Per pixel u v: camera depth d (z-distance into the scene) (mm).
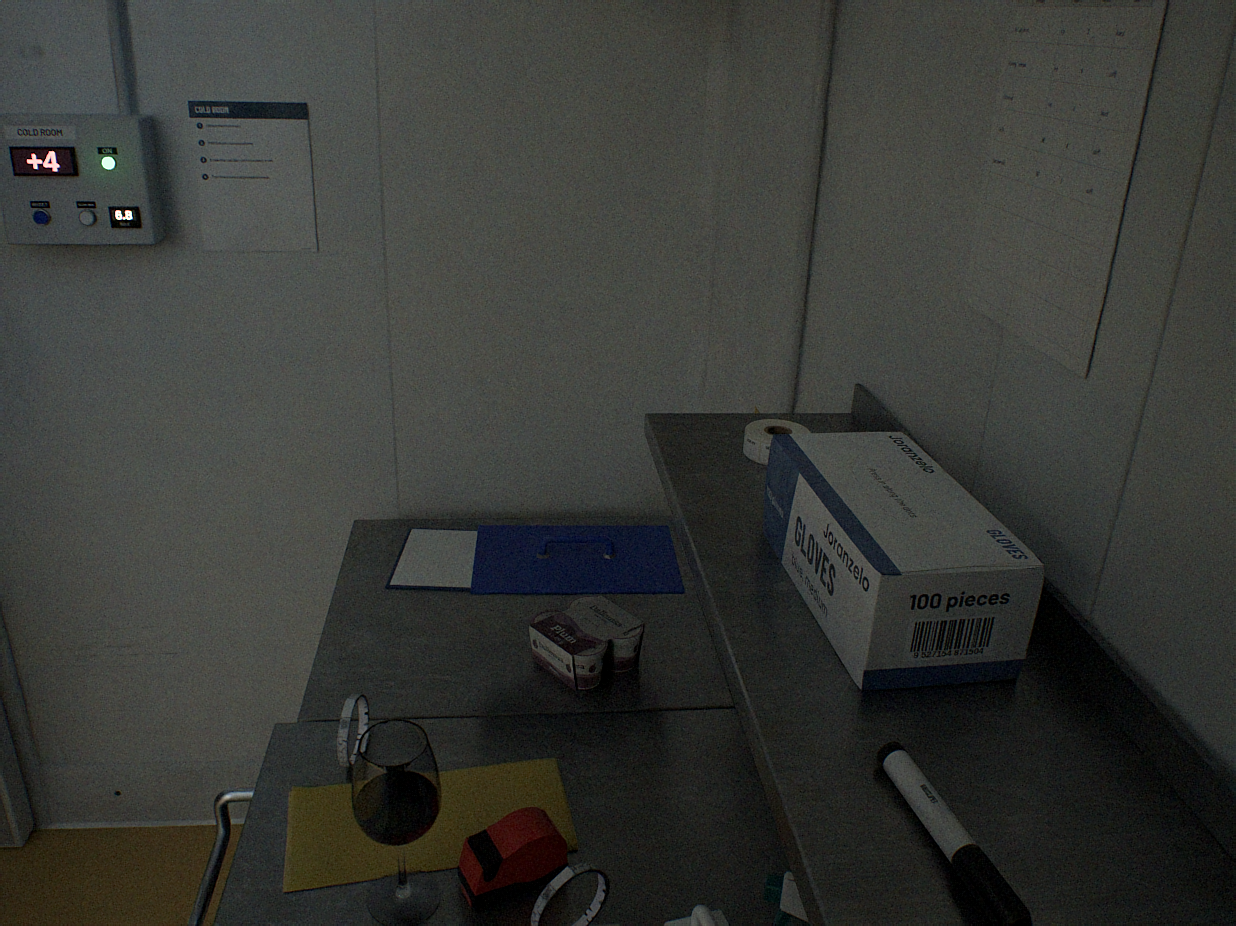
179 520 2104
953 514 722
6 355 1926
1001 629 670
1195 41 584
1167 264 616
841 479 770
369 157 1855
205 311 1936
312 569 2183
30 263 1863
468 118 1847
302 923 1066
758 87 1617
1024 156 782
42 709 2253
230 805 2393
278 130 1815
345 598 1727
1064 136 724
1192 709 595
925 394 984
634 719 1409
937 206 951
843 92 1211
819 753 615
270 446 2060
